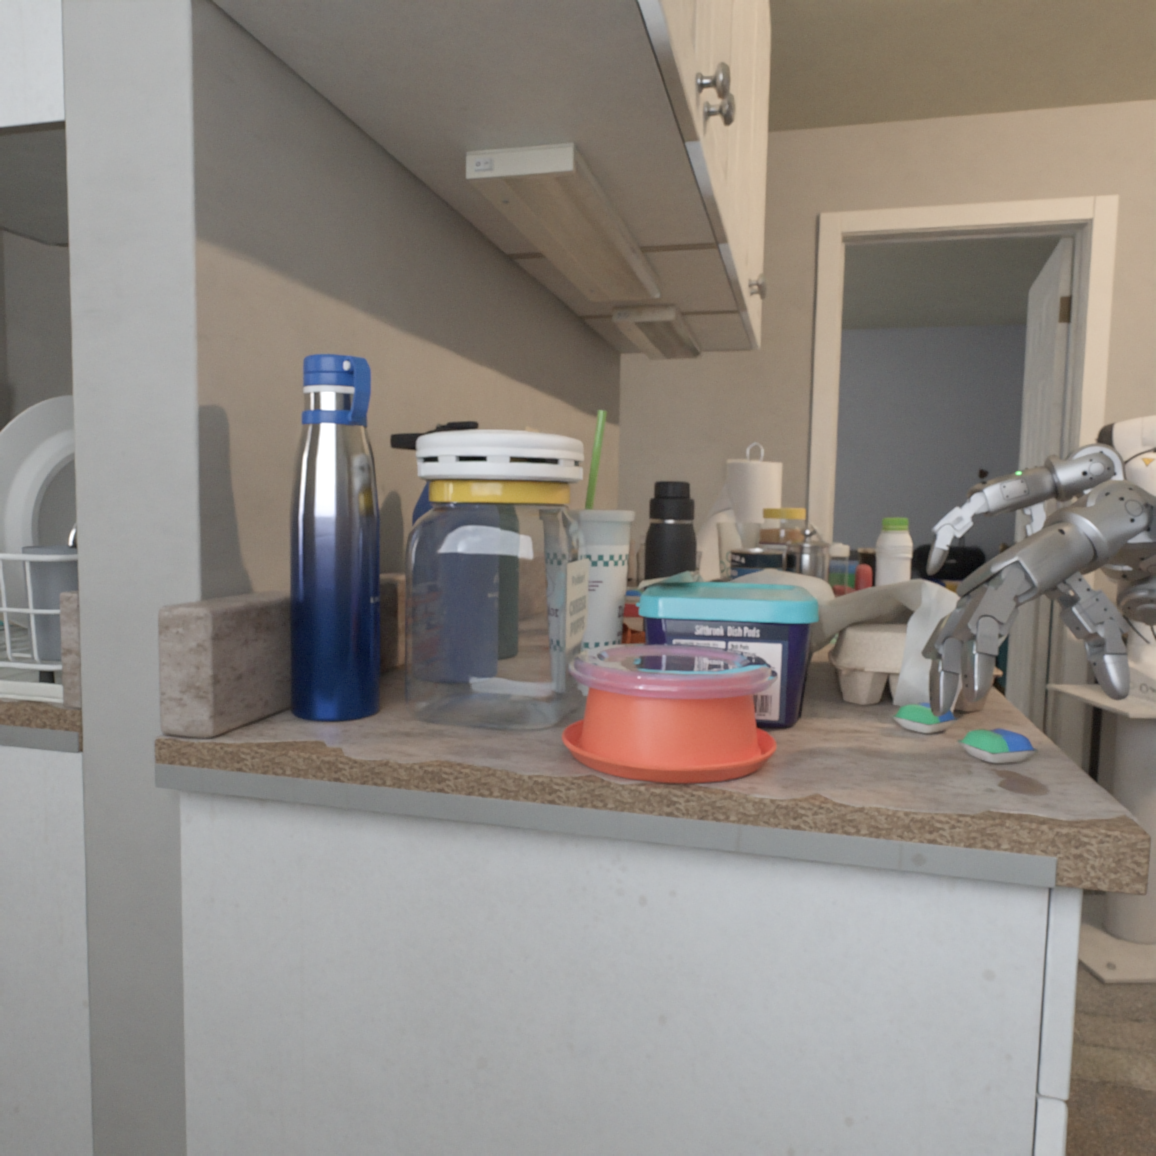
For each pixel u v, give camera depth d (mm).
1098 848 516
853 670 823
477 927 648
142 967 763
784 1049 598
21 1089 808
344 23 736
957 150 2958
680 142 963
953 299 5466
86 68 711
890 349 6364
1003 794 575
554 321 1684
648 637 748
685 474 3262
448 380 1202
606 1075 632
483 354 1327
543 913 635
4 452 869
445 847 650
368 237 972
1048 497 970
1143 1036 1880
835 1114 593
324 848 675
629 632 1061
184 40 687
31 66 724
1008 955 558
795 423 3152
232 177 743
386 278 1017
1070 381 2989
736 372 3190
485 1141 660
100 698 753
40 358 3933
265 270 792
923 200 2995
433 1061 666
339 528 718
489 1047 653
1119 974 2108
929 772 621
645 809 582
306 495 718
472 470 691
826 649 1167
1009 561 638
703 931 606
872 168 3027
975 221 2946
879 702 847
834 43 2504
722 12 1116
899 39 2477
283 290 820
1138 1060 1797
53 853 779
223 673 680
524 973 642
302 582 724
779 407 3162
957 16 2357
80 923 777
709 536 1969
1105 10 2317
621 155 1001
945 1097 574
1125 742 2265
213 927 706
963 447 6292
